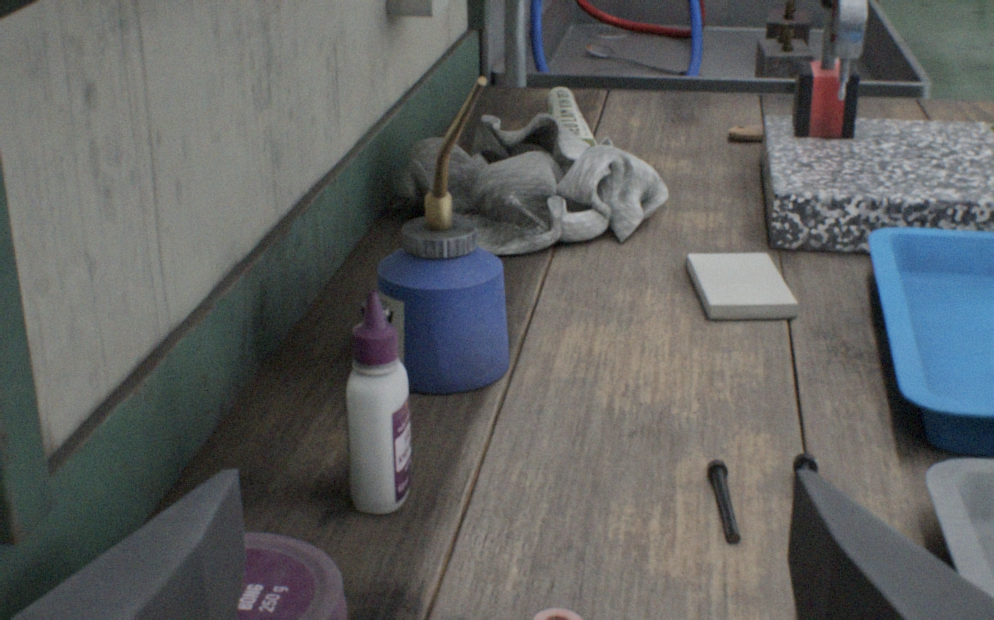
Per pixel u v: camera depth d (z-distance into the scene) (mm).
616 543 629
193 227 711
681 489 676
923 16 6873
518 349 845
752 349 839
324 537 635
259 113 808
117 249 619
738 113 1420
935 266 939
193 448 706
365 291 937
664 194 1049
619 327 874
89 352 596
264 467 699
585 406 765
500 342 792
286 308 856
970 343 838
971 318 876
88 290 591
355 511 657
